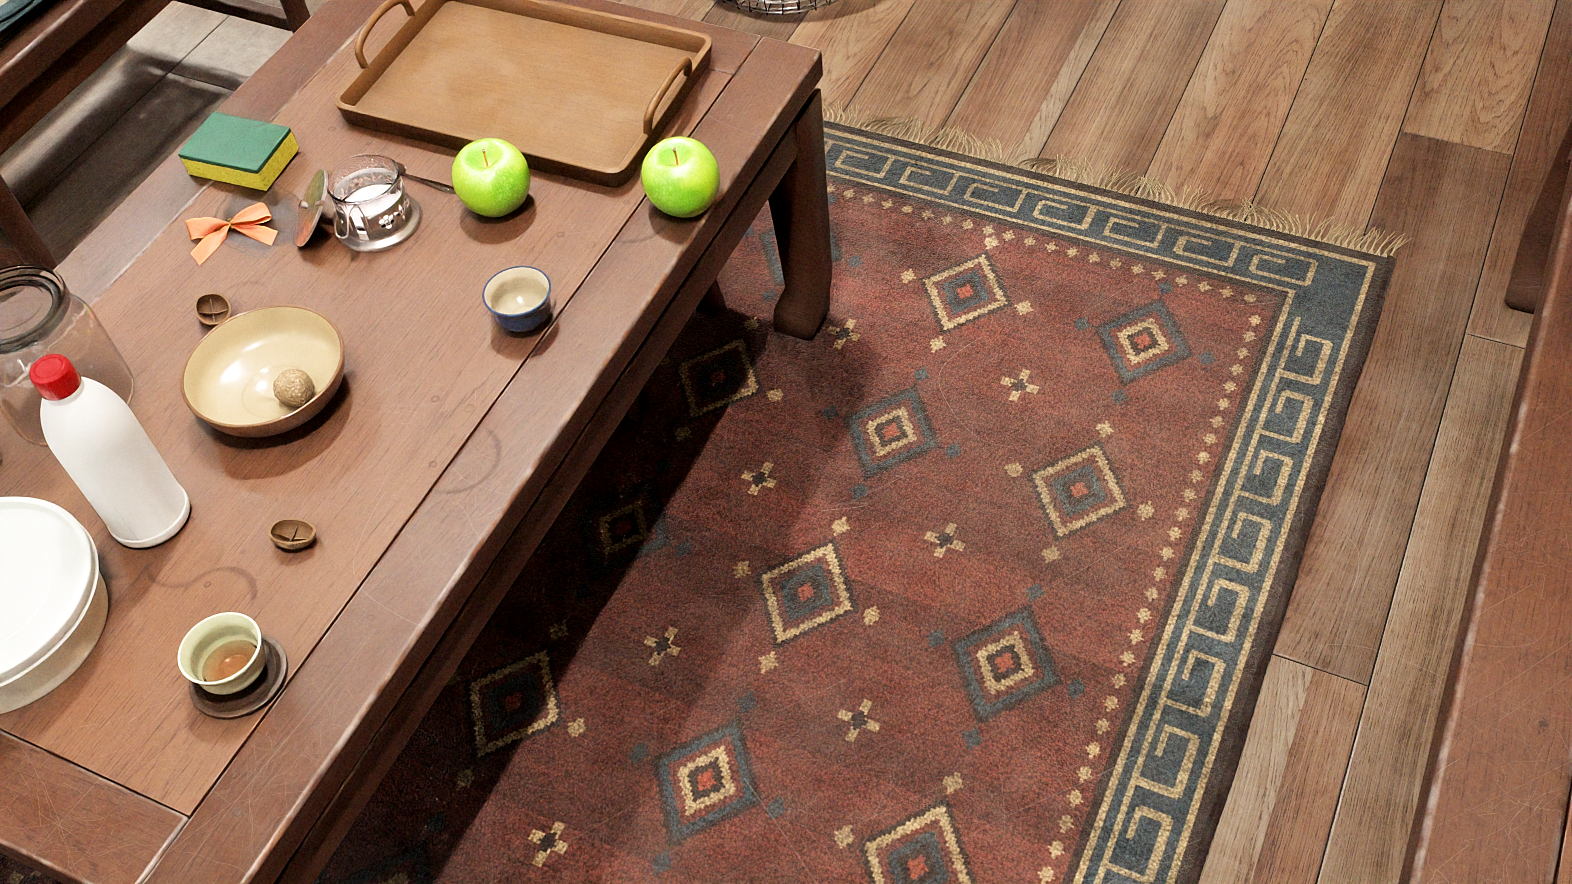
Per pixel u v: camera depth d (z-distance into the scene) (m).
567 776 1.649
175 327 1.514
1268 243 2.056
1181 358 1.944
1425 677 1.651
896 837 1.578
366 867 1.602
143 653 1.280
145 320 1.524
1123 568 1.758
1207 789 1.585
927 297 2.043
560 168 1.597
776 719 1.672
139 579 1.328
